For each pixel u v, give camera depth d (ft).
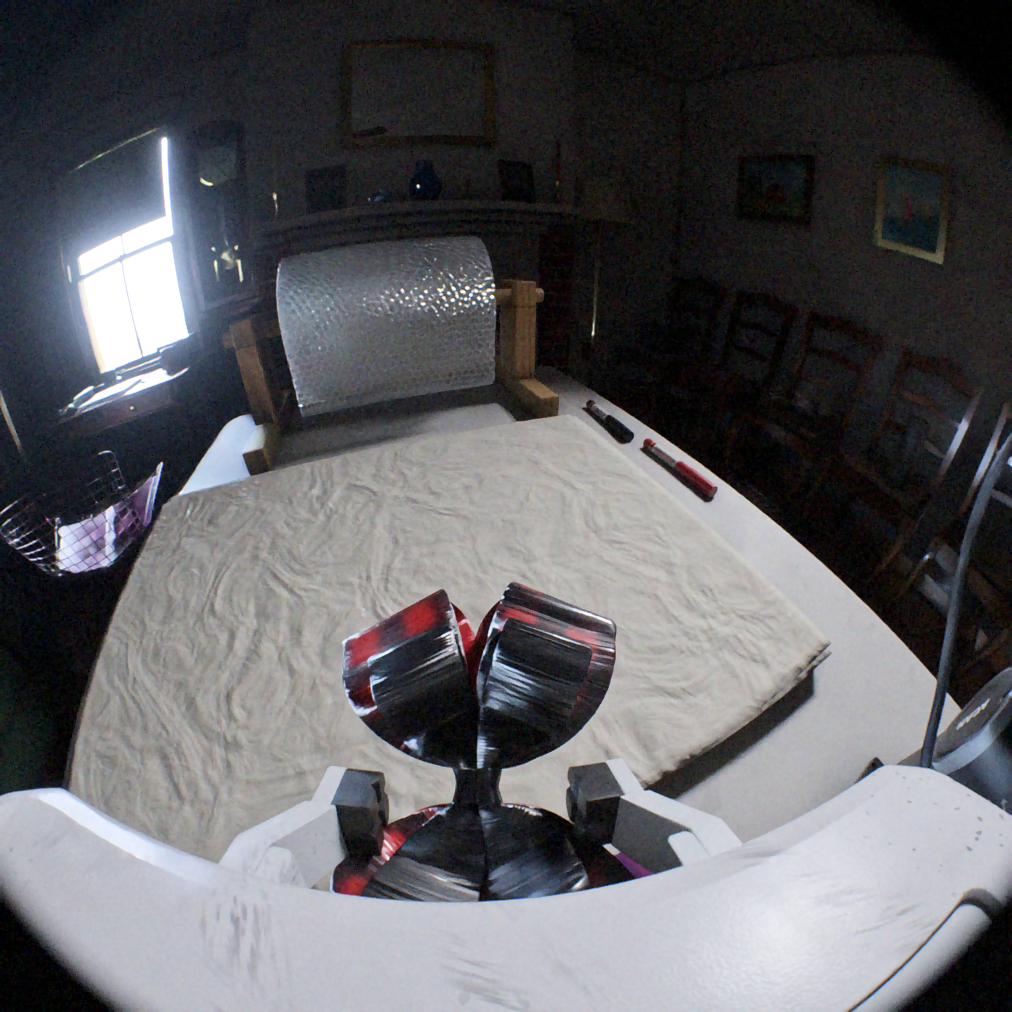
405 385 2.485
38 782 1.148
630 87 4.476
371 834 0.215
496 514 1.226
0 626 1.400
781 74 2.645
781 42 1.958
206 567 1.001
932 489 3.083
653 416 7.267
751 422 4.934
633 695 0.719
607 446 1.605
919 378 3.190
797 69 2.335
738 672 0.734
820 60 1.872
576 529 1.162
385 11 2.182
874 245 3.073
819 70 2.033
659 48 3.311
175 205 3.474
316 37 2.174
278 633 0.831
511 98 3.629
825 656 0.727
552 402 1.974
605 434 1.870
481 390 2.397
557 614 0.381
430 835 0.246
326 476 1.431
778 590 0.921
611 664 0.342
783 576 1.058
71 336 3.597
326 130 3.216
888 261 3.001
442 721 0.316
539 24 2.804
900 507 2.897
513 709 0.319
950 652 0.319
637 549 1.085
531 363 2.156
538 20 2.749
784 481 6.063
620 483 1.370
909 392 3.254
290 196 3.620
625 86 4.452
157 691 0.637
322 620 0.875
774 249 4.816
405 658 0.313
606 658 0.347
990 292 1.686
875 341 3.598
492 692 0.322
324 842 0.193
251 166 3.125
